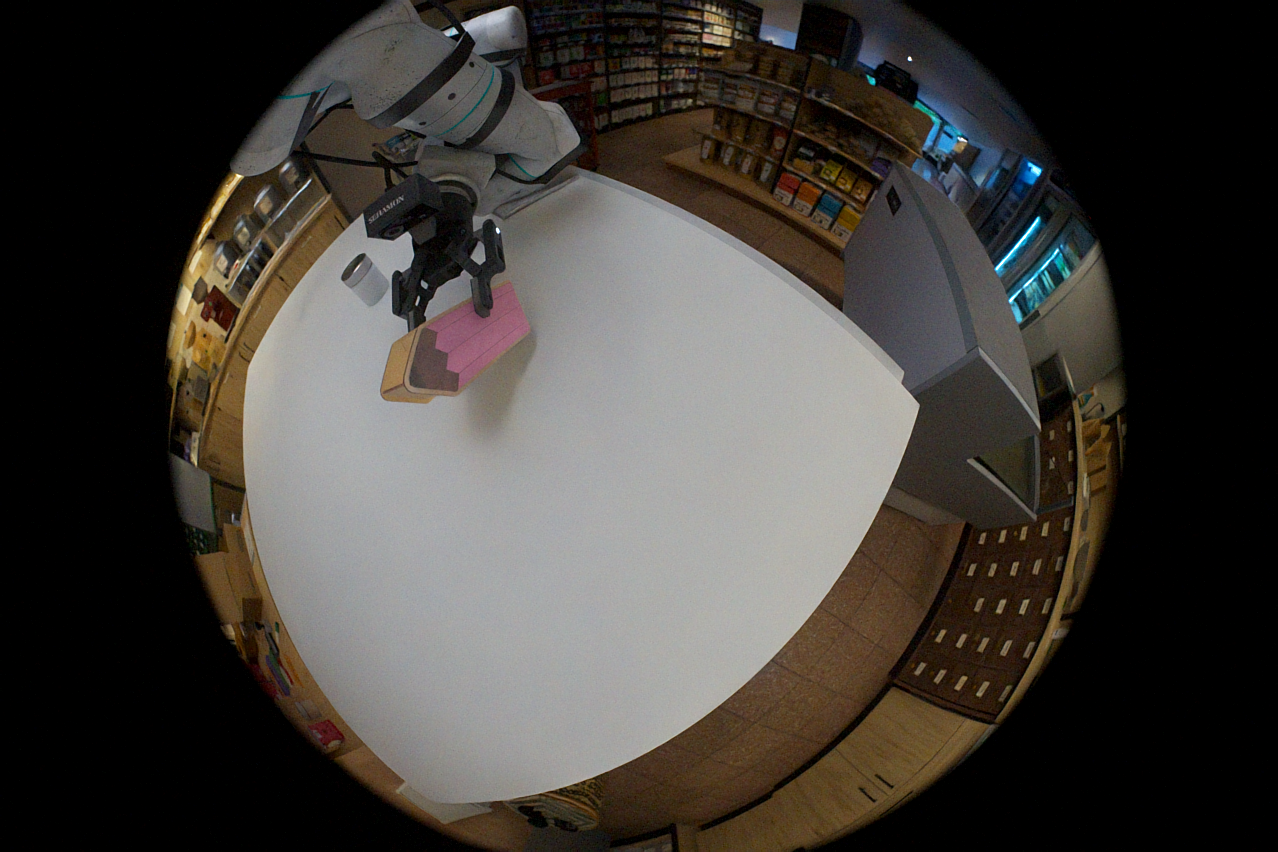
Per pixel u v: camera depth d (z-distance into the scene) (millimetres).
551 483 296
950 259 338
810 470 300
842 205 1483
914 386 430
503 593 251
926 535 981
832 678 763
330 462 290
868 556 981
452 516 279
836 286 1509
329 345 371
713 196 1801
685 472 301
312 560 224
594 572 265
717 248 417
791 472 299
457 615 236
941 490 627
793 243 1633
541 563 266
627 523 283
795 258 1578
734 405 327
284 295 816
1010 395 240
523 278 396
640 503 290
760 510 286
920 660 579
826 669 790
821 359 349
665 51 1686
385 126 100
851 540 268
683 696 210
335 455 295
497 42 152
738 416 322
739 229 1657
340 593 216
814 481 295
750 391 333
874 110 686
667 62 1840
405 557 255
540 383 336
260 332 714
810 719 672
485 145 217
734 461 305
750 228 1667
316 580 212
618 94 1968
